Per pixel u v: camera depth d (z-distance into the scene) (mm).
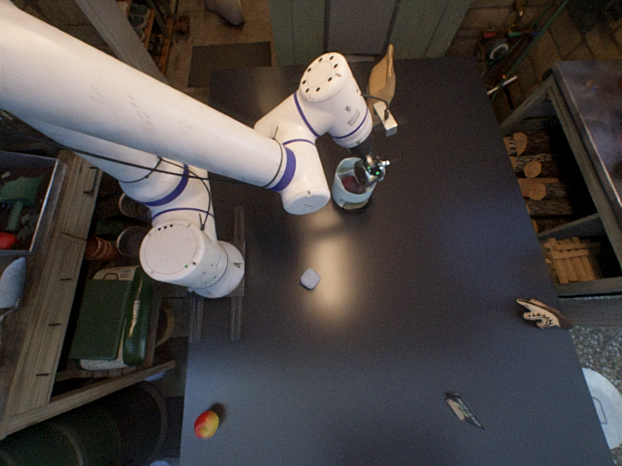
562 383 756
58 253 820
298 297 843
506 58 1640
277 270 872
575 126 919
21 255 778
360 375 771
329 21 1237
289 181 437
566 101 926
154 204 576
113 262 1470
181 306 1581
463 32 1474
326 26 1256
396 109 1071
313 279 813
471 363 776
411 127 1043
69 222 862
